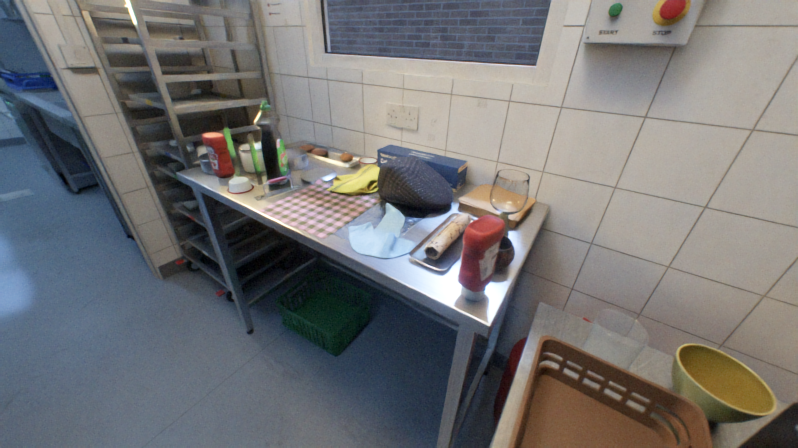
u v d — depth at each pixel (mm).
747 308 791
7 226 2273
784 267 720
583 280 1009
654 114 740
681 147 736
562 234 986
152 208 1677
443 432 821
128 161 1528
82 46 1263
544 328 547
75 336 1466
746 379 414
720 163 709
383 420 1188
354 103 1251
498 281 626
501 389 1061
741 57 627
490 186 1001
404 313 1644
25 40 3050
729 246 761
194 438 1109
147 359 1375
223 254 1256
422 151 1114
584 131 836
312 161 1230
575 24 755
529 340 523
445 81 999
